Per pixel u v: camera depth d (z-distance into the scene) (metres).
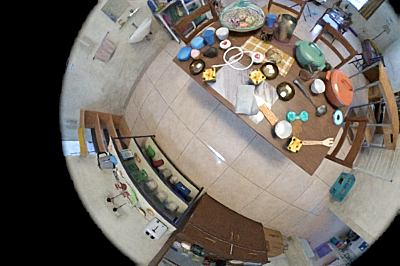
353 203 0.609
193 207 0.911
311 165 0.506
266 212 1.143
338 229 0.876
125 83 1.103
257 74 0.496
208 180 1.220
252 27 0.515
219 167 1.239
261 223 1.090
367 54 1.127
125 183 0.429
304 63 0.514
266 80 0.561
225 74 0.566
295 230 1.047
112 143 0.472
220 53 0.585
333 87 0.441
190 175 1.228
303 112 0.530
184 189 1.015
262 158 1.243
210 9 0.571
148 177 0.774
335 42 1.434
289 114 0.522
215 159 1.251
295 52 0.580
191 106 1.326
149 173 0.780
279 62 0.553
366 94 1.298
